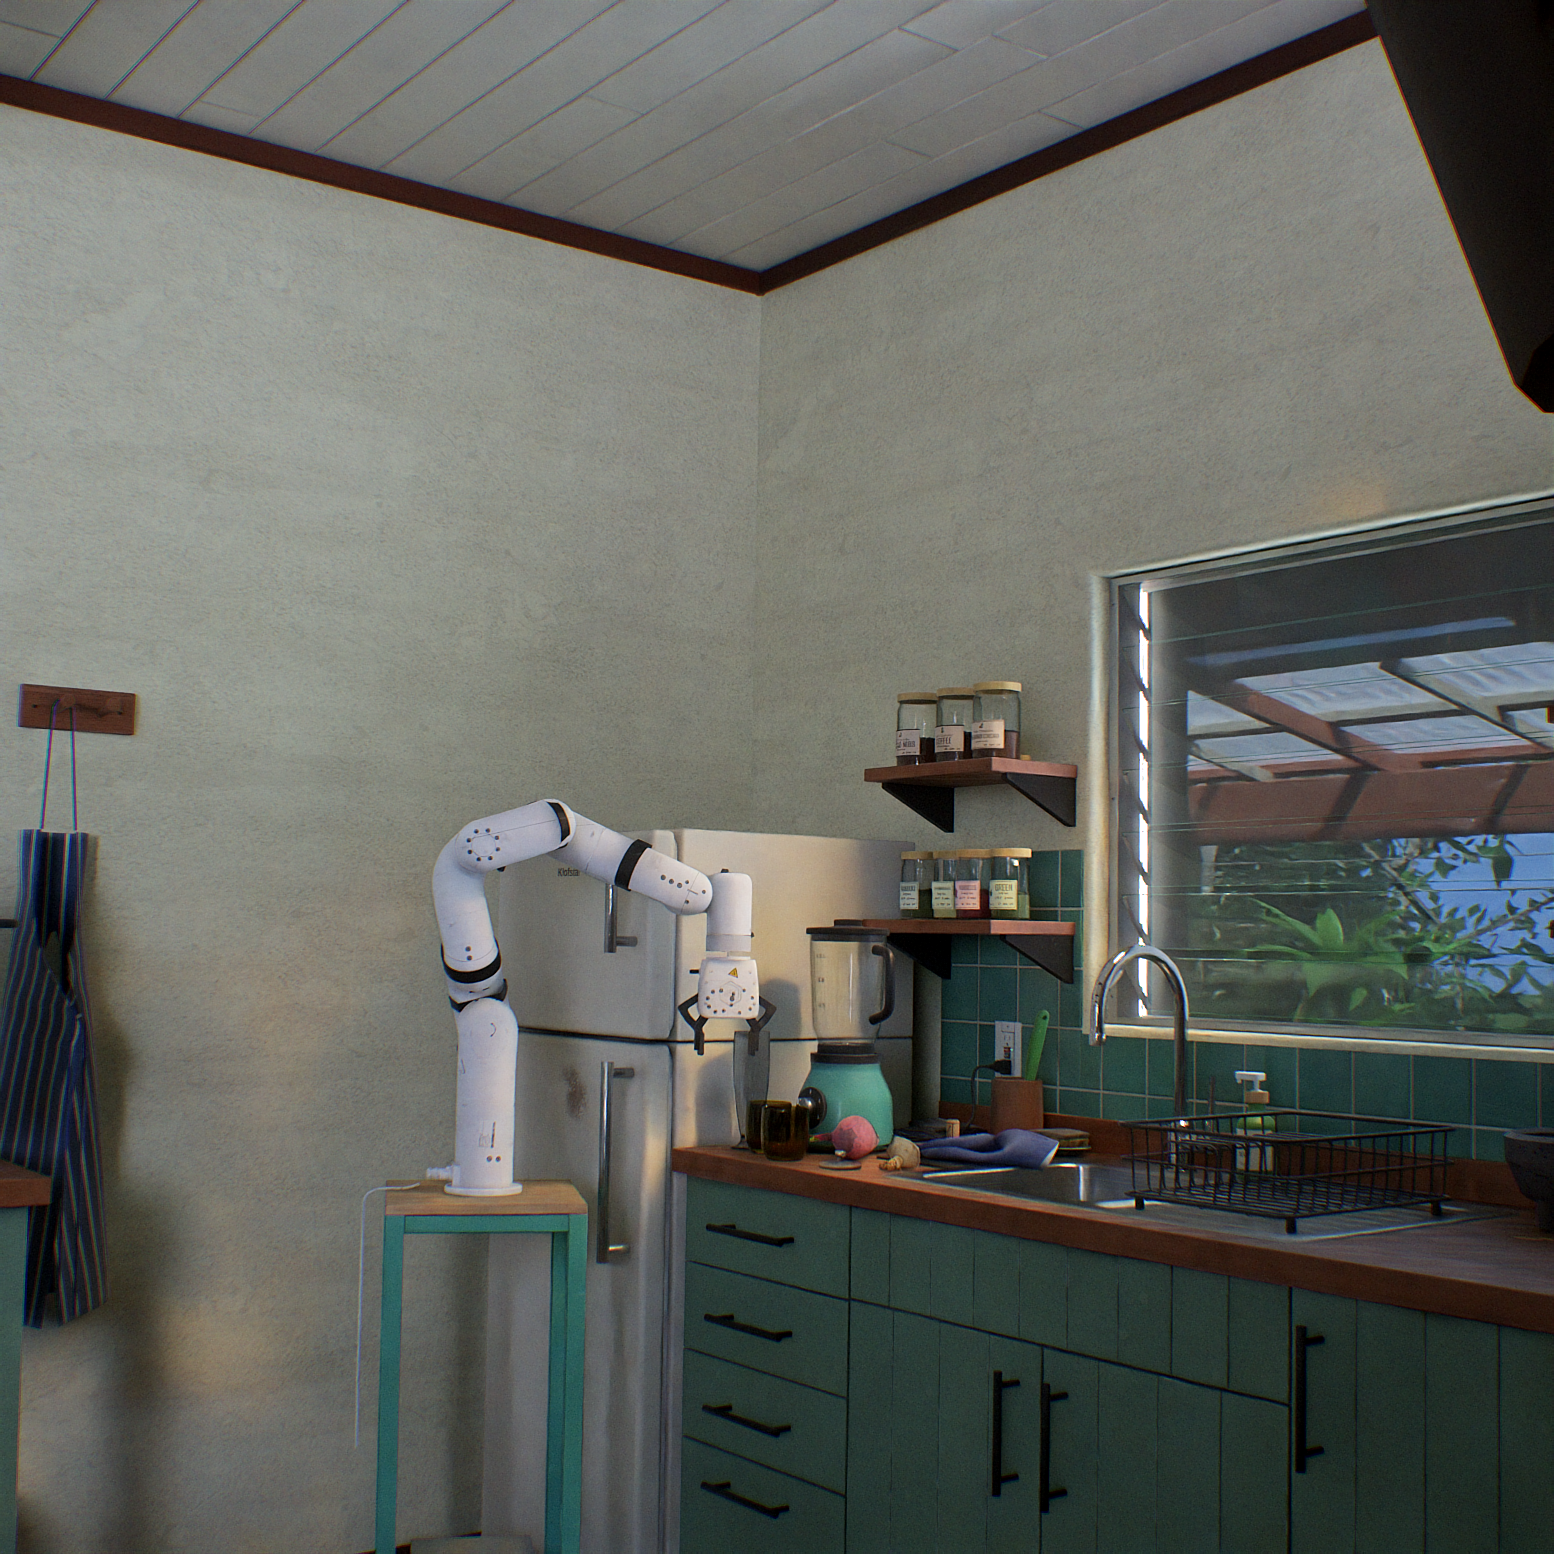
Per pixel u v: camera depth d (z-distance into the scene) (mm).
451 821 3857
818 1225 3053
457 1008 3288
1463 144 160
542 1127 3606
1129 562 3436
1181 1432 2441
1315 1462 2276
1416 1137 2881
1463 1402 2125
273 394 3684
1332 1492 2254
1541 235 152
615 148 3701
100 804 3443
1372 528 3070
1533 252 153
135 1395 3414
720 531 4293
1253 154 3266
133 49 3298
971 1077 3533
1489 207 157
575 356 4094
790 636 4221
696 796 4212
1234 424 3262
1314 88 3170
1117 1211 2609
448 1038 3824
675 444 4234
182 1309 3474
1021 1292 2686
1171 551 3357
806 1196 3046
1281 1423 2319
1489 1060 2792
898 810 3893
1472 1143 2807
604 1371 3383
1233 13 3108
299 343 3722
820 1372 3024
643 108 3519
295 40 3261
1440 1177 2830
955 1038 3707
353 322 3792
